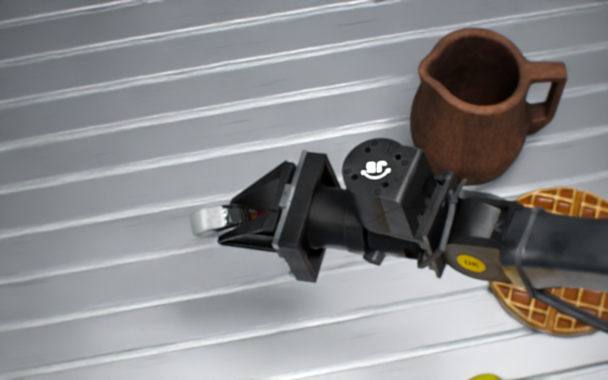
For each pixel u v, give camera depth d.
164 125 1.698
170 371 1.561
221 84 1.723
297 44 1.748
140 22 1.763
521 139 1.596
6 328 1.595
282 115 1.704
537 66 1.535
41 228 1.649
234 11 1.770
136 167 1.684
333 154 1.681
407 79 1.741
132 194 1.657
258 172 1.670
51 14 1.770
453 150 1.569
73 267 1.624
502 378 1.558
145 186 1.662
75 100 1.713
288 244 1.308
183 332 1.582
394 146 1.254
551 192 1.646
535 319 1.576
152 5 1.774
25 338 1.577
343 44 1.750
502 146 1.573
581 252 1.196
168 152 1.682
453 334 1.581
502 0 1.779
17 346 1.573
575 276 1.208
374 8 1.772
